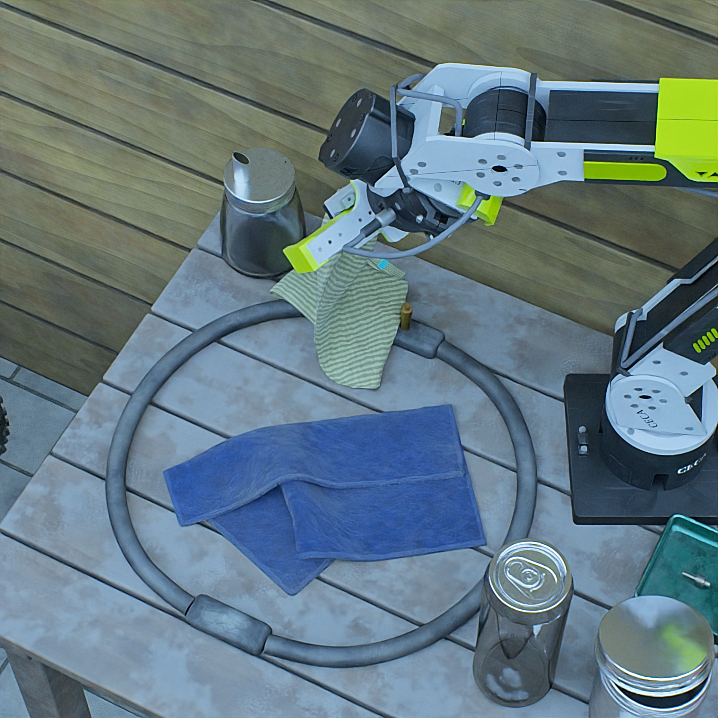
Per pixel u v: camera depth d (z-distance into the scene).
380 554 1.539
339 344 1.642
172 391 1.633
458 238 1.721
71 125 1.887
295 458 1.564
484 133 1.249
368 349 1.635
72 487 1.579
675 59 1.410
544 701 1.472
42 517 1.563
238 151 1.782
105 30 1.732
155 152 1.852
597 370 1.646
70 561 1.542
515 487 1.580
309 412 1.621
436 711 1.467
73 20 1.744
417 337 1.643
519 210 1.645
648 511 1.549
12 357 2.380
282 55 1.635
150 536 1.553
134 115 1.819
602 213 1.594
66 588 1.526
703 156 1.222
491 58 1.508
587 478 1.567
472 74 1.284
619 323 1.496
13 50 1.831
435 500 1.568
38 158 1.968
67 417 2.346
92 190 1.966
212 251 1.721
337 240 1.384
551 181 1.271
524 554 1.356
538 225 1.649
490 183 1.275
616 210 1.582
